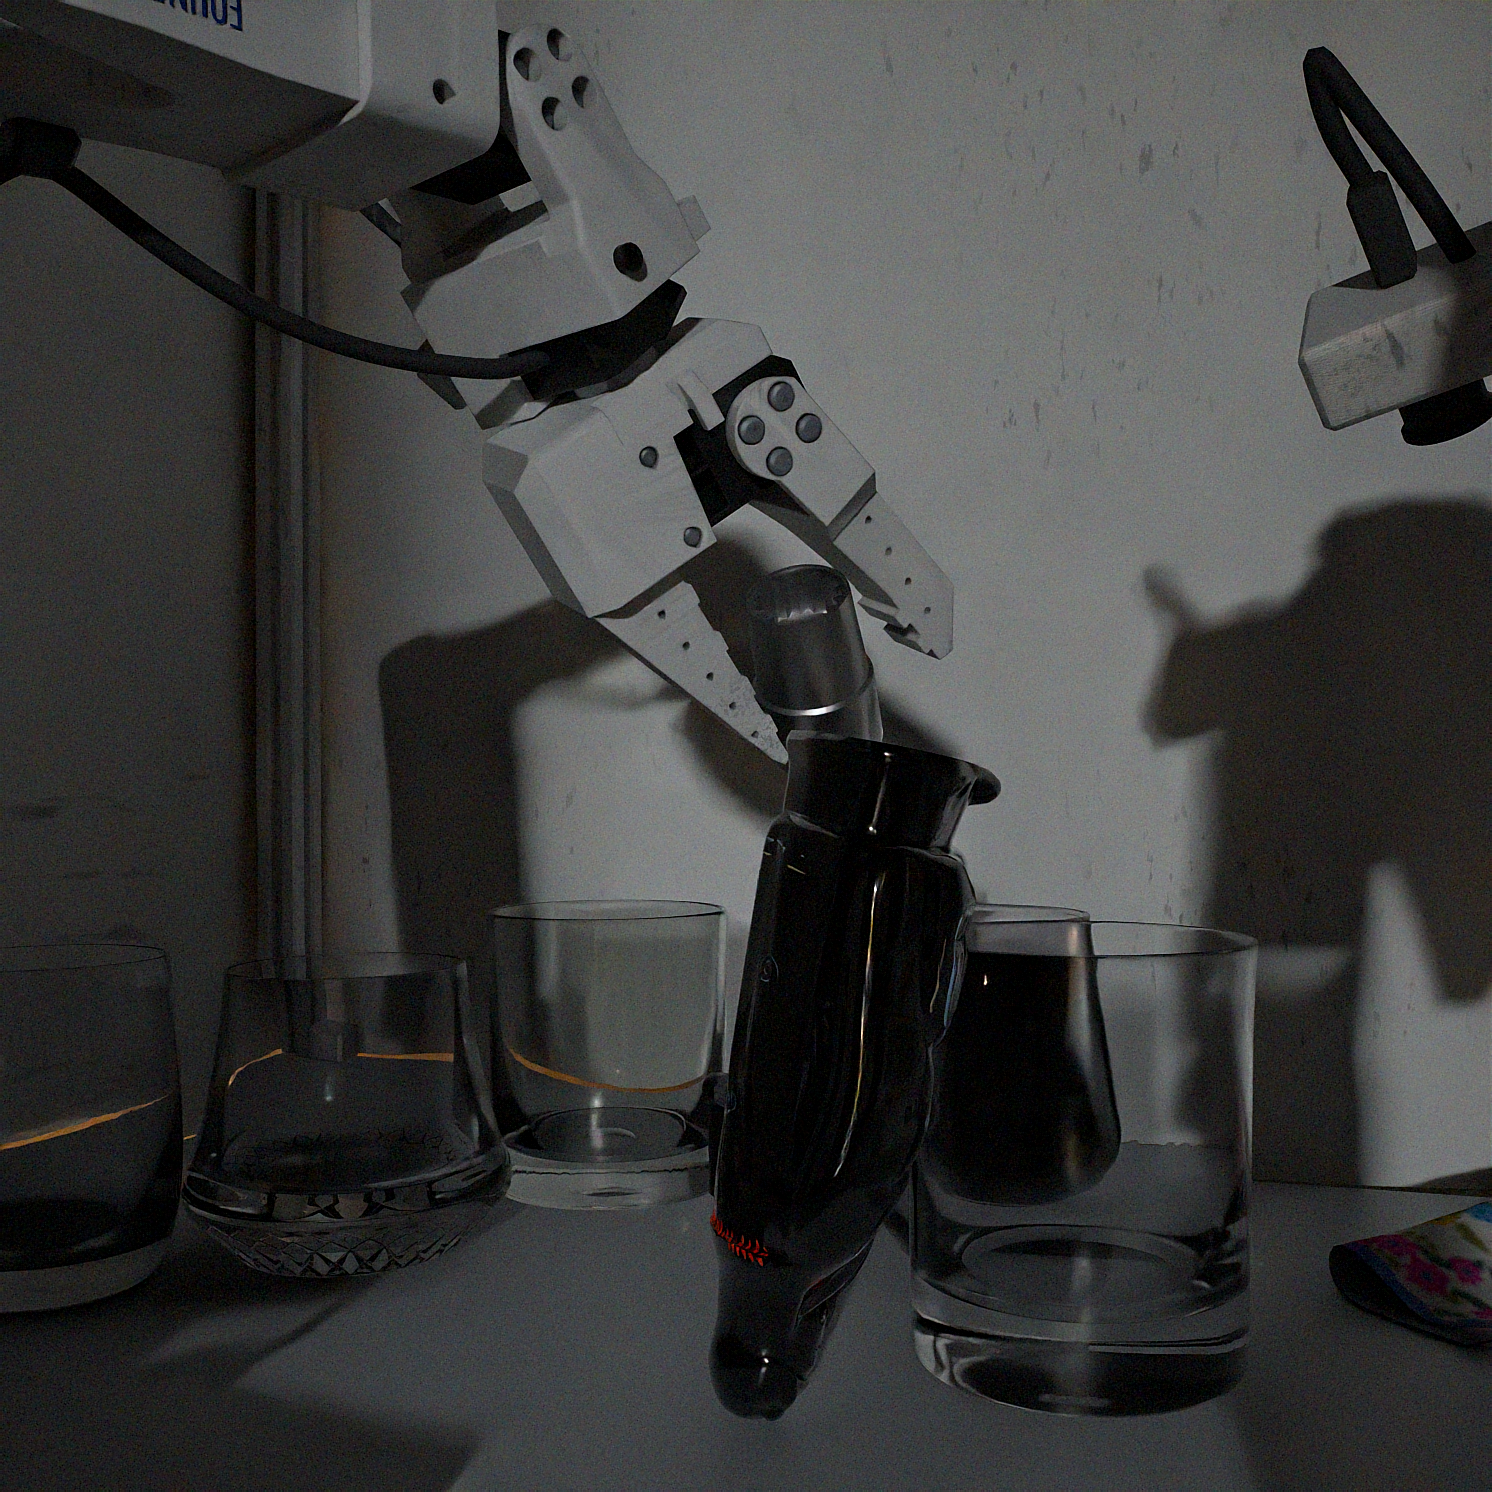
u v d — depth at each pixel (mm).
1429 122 544
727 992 631
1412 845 543
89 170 600
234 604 672
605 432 338
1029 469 589
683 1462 330
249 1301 434
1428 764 542
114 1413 357
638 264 320
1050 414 586
